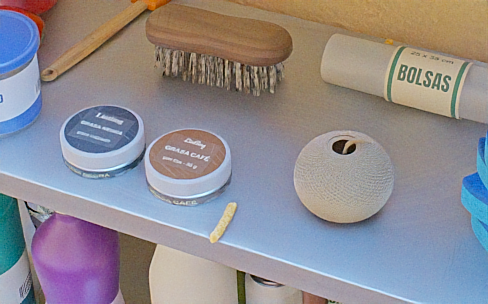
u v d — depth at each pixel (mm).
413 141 1144
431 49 1282
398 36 1291
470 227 1051
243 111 1187
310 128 1163
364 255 1029
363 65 1174
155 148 1105
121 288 1470
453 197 1082
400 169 1113
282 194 1091
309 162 1038
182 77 1233
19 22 1172
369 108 1185
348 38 1195
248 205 1081
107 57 1264
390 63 1164
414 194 1086
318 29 1293
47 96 1215
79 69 1249
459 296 989
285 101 1197
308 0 1318
